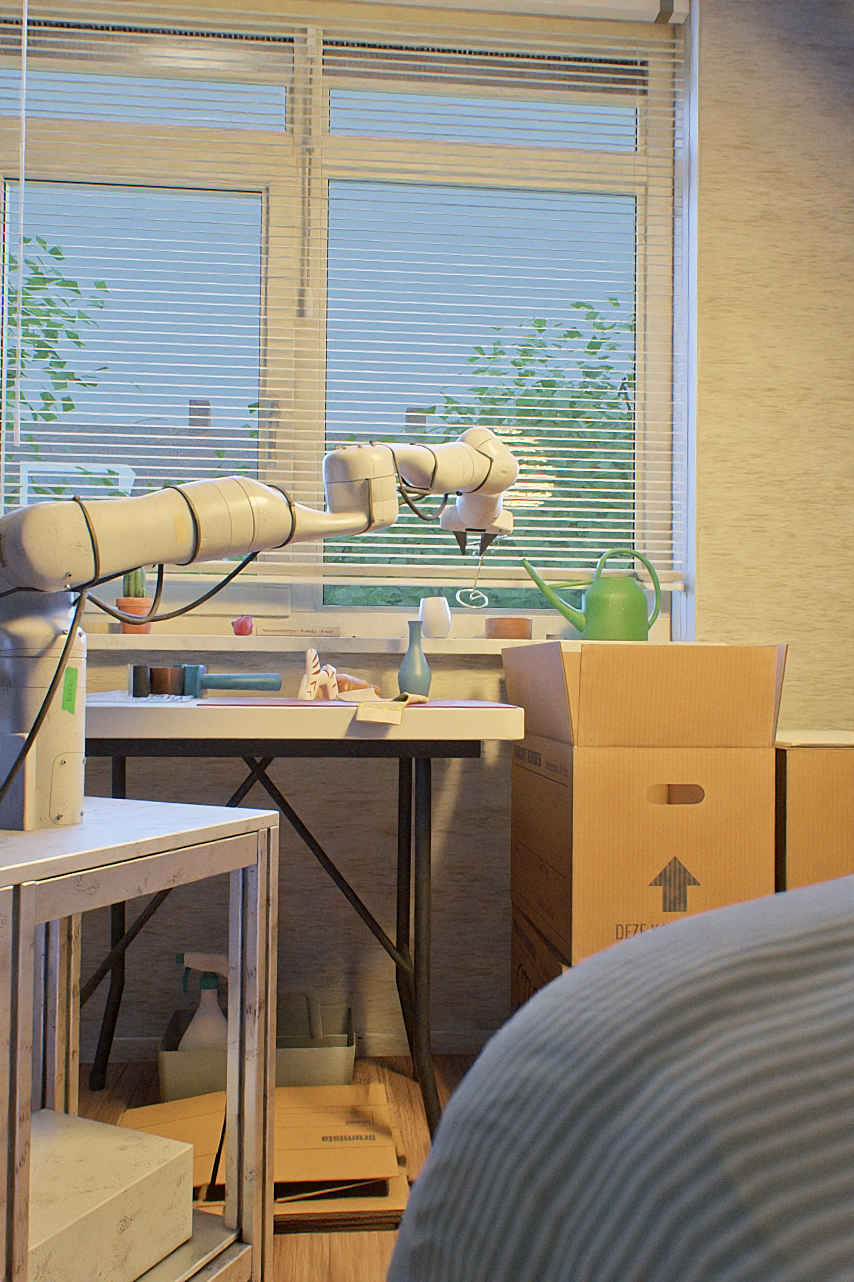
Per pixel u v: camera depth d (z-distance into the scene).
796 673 2.229
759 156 2.246
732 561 2.221
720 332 2.229
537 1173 0.173
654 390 2.385
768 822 1.628
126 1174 1.086
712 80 2.239
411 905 2.143
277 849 1.205
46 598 1.121
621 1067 0.179
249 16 2.317
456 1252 0.183
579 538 2.269
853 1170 0.141
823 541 2.241
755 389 2.234
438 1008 2.144
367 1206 1.463
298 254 2.316
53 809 1.061
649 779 1.608
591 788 1.597
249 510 1.199
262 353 2.303
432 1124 1.550
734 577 2.221
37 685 1.055
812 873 1.632
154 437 2.174
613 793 1.601
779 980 0.186
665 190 2.397
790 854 1.631
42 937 1.304
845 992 0.178
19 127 2.265
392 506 1.341
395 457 1.346
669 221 2.396
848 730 2.237
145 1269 1.085
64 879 0.908
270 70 2.338
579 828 1.595
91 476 2.163
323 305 2.334
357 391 2.222
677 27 2.368
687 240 2.288
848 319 2.257
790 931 0.201
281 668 2.129
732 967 0.191
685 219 2.302
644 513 2.385
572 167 2.378
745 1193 0.142
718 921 0.222
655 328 2.388
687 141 2.296
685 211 2.303
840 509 2.246
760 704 1.621
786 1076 0.159
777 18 2.256
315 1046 1.937
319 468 2.326
